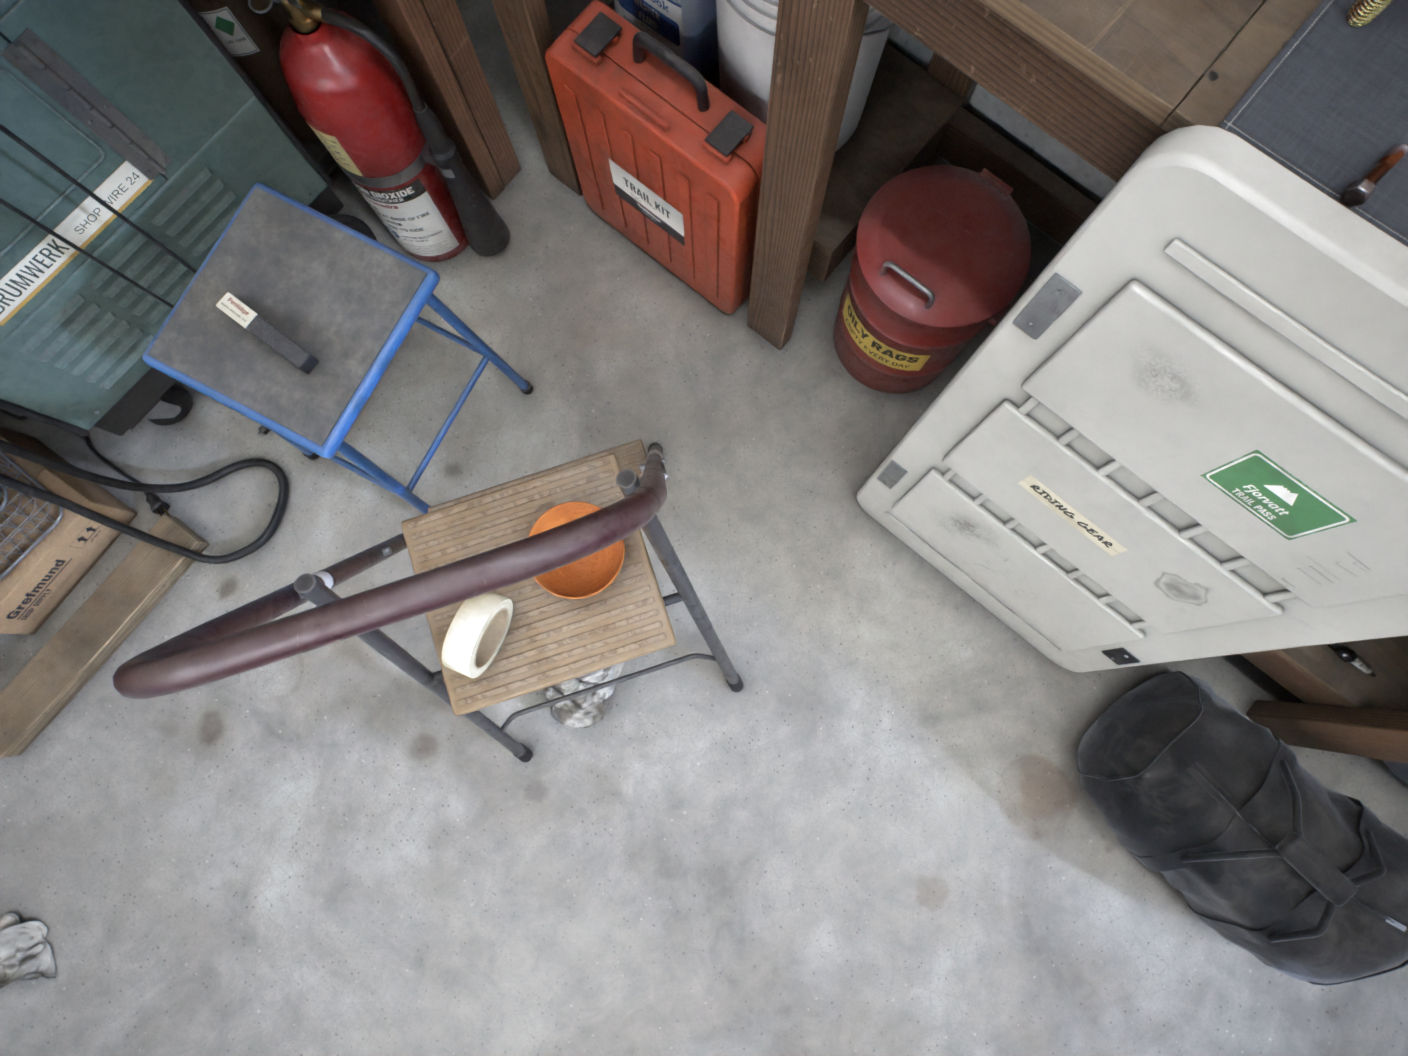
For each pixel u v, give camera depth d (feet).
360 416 4.901
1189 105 1.848
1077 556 3.432
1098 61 1.877
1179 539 2.859
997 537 3.798
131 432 4.899
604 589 3.076
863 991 4.404
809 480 4.817
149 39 3.211
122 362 4.075
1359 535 2.290
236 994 4.433
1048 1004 4.386
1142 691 4.263
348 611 1.335
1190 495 2.630
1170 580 3.098
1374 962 3.623
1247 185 1.775
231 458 4.870
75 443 4.892
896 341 4.096
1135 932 4.435
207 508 4.827
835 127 2.921
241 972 4.449
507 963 4.442
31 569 4.419
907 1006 4.391
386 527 4.800
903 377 4.577
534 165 5.129
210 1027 4.411
